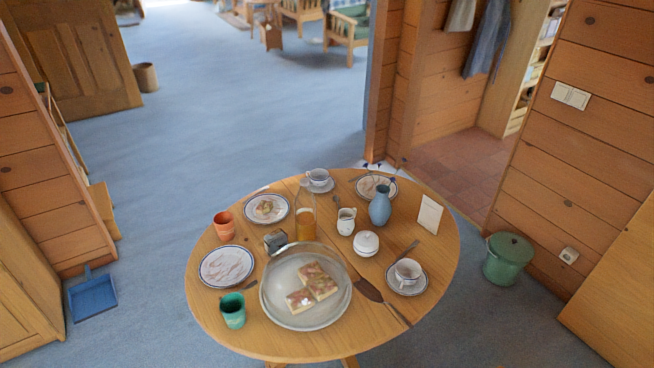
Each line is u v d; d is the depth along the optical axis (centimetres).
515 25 292.0
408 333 190.0
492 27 284.4
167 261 224.4
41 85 239.9
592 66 157.9
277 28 507.0
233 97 398.3
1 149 163.7
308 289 121.1
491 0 270.7
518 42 294.3
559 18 297.2
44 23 303.1
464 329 192.1
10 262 155.1
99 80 346.3
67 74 330.5
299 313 114.3
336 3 471.9
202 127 348.4
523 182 204.7
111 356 179.0
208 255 134.4
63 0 302.7
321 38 552.8
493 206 228.2
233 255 135.7
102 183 248.5
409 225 149.7
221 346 183.5
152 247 232.8
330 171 177.4
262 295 119.0
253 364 176.8
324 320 112.6
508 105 319.5
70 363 176.1
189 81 429.2
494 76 311.5
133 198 268.8
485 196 275.5
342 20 449.6
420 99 294.8
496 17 279.7
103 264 220.7
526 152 197.3
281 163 304.8
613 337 174.8
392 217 153.2
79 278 214.0
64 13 306.4
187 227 246.8
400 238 144.1
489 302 204.8
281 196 160.2
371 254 133.1
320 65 472.3
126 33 563.2
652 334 161.2
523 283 215.0
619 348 173.6
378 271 131.6
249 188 279.2
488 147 327.6
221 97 397.9
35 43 307.3
